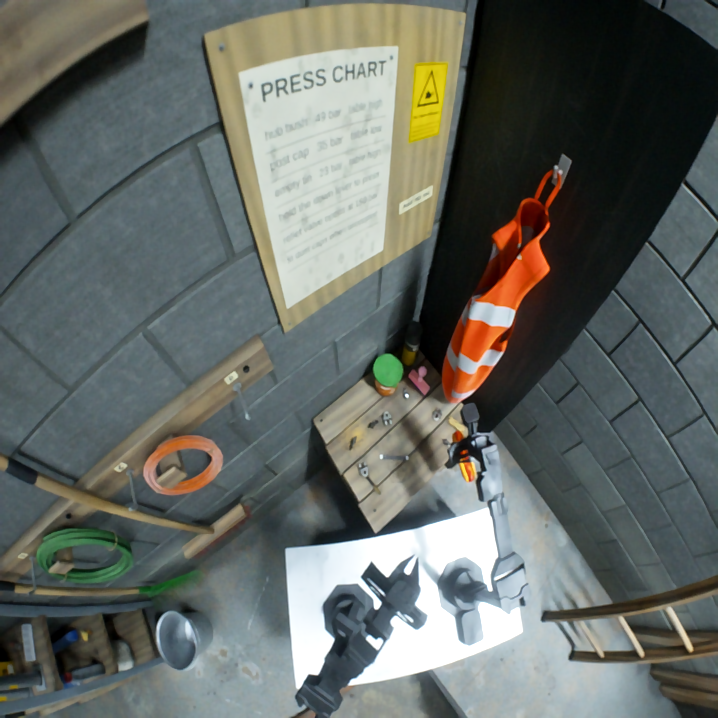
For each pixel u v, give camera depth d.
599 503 1.079
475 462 1.659
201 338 0.522
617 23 0.205
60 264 0.248
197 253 0.413
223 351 0.587
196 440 0.556
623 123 0.289
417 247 0.854
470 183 0.671
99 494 0.474
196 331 0.504
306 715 0.975
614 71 0.256
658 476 0.722
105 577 0.550
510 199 0.589
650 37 0.173
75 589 0.533
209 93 0.277
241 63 0.269
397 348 1.261
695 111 0.167
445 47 0.420
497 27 0.384
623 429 0.851
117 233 0.296
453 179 0.748
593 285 0.487
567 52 0.307
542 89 0.388
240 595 1.304
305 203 0.486
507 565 0.561
